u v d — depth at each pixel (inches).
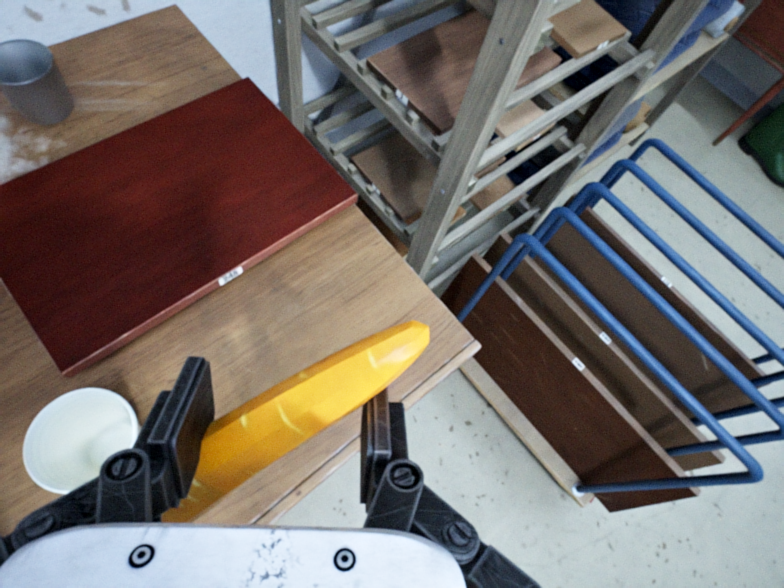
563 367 42.91
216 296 20.76
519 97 31.22
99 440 17.41
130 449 5.34
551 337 42.65
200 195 20.22
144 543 3.97
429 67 30.30
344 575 3.96
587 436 44.73
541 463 53.59
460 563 5.07
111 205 19.40
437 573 4.10
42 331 16.94
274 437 6.35
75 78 24.52
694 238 71.02
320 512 48.17
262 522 17.44
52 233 18.52
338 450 18.88
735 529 53.77
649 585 49.95
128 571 3.78
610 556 50.57
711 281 68.10
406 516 5.09
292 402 6.29
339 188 21.45
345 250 22.68
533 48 19.90
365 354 6.11
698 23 46.63
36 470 14.28
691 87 85.99
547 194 51.93
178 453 5.62
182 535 4.06
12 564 3.76
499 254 47.81
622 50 36.49
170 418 5.64
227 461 6.44
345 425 19.30
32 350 18.70
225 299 20.77
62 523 4.78
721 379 40.57
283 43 33.94
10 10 23.63
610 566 50.16
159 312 17.86
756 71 81.46
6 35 24.32
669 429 42.47
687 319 44.65
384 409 6.20
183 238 19.27
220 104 22.43
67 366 16.58
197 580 3.78
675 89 67.12
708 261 69.57
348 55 31.46
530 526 50.62
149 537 4.02
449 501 50.45
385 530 4.43
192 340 19.81
